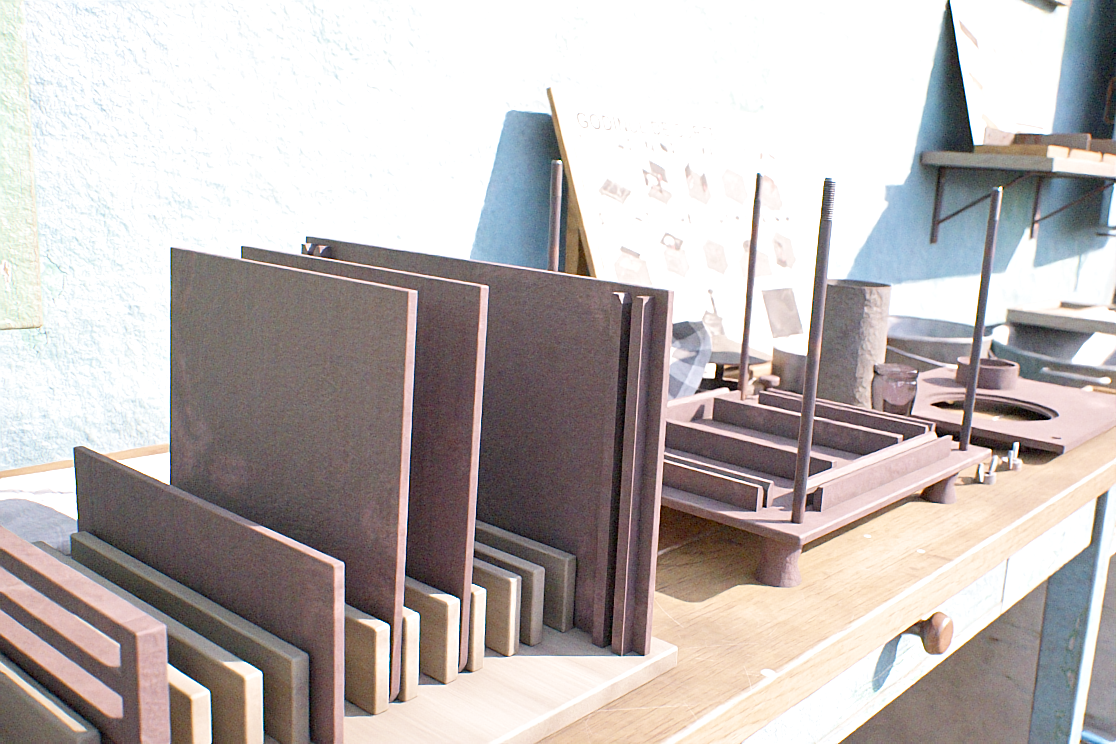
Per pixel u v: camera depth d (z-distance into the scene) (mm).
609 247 1143
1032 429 1021
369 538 454
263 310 488
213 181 888
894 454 762
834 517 652
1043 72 2343
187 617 458
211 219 893
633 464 496
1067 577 1208
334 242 631
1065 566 1208
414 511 495
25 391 802
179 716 384
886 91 1784
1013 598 994
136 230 846
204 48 862
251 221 922
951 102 1996
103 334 840
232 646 437
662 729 475
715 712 495
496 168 1131
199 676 415
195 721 381
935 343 1456
